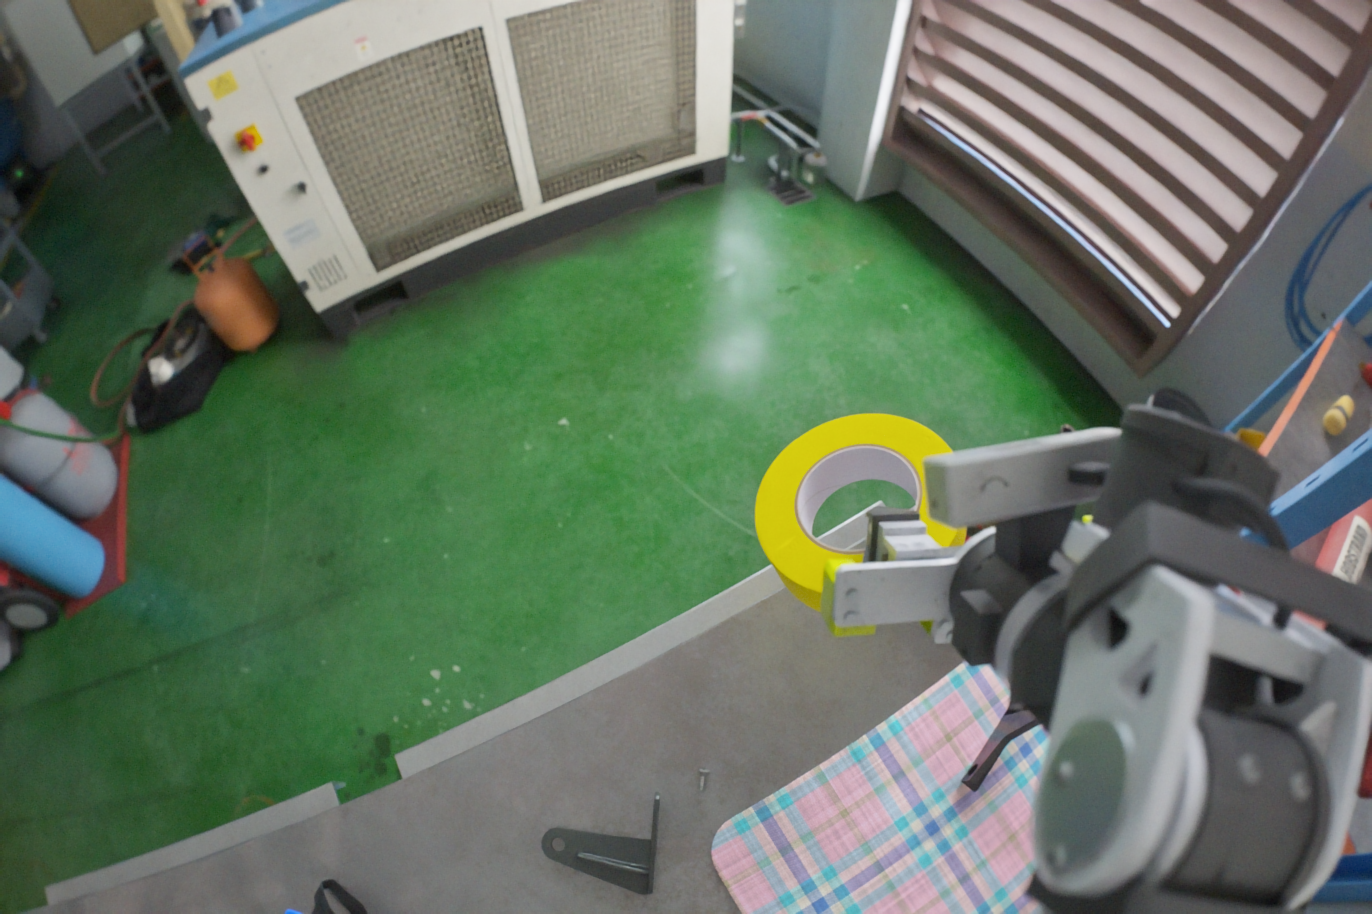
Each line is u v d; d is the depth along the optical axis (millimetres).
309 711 1158
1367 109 531
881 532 273
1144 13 826
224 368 1697
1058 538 205
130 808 963
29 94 2772
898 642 433
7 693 1047
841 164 2012
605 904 339
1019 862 339
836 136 1952
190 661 1191
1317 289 837
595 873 347
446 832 360
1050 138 1262
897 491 1448
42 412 1109
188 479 1472
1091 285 1454
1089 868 87
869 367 1647
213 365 1640
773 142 2265
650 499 1442
